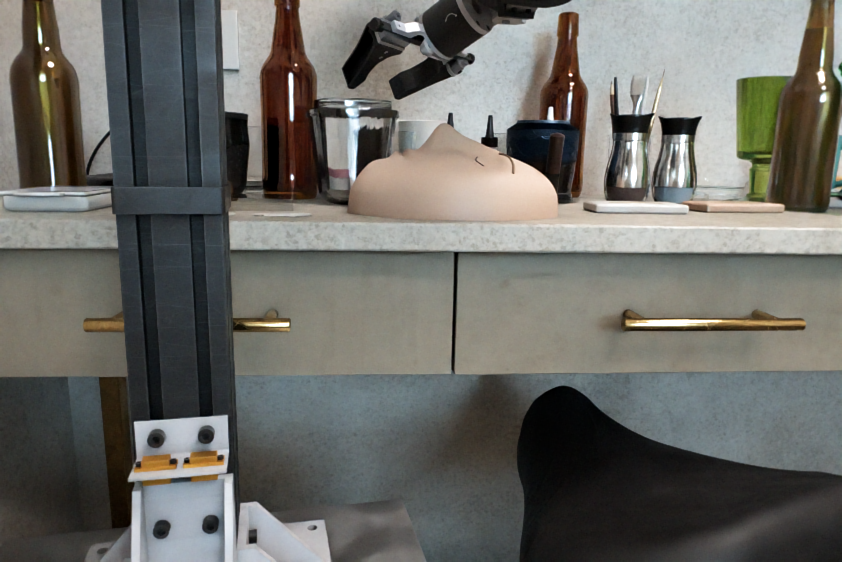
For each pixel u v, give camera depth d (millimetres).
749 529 492
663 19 978
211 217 378
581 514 598
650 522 542
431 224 529
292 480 1083
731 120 1017
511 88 981
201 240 388
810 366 617
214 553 414
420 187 552
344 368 581
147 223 379
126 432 984
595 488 636
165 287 380
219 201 375
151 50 353
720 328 554
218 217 379
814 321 607
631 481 634
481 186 552
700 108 1009
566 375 1082
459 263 570
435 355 585
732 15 984
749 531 491
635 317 566
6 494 844
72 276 546
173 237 375
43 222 505
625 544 513
